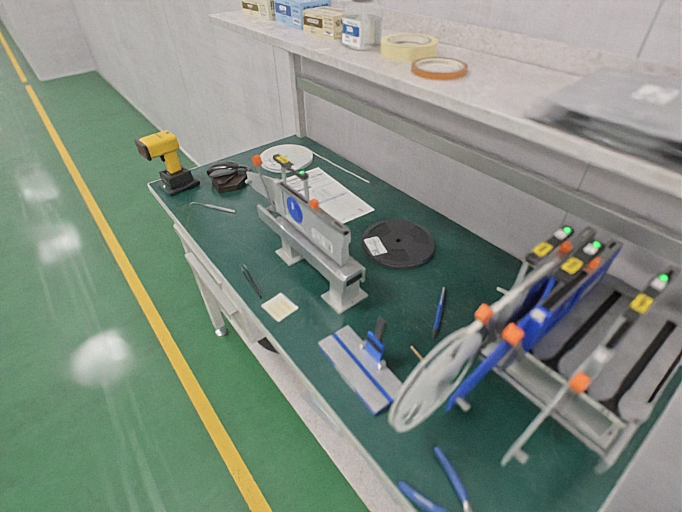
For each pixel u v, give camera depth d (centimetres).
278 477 125.0
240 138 201.1
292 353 72.7
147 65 281.6
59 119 352.0
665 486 88.7
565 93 47.4
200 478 125.0
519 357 56.8
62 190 259.2
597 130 44.3
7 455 130.7
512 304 57.4
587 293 67.6
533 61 67.3
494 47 71.6
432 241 94.4
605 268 65.8
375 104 110.8
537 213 85.1
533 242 89.1
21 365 157.4
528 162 81.6
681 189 39.0
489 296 82.8
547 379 63.4
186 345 164.0
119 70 366.0
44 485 123.7
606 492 54.5
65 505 119.4
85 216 236.0
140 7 238.2
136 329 170.7
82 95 399.2
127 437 135.1
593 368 50.6
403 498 54.4
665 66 53.7
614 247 63.8
